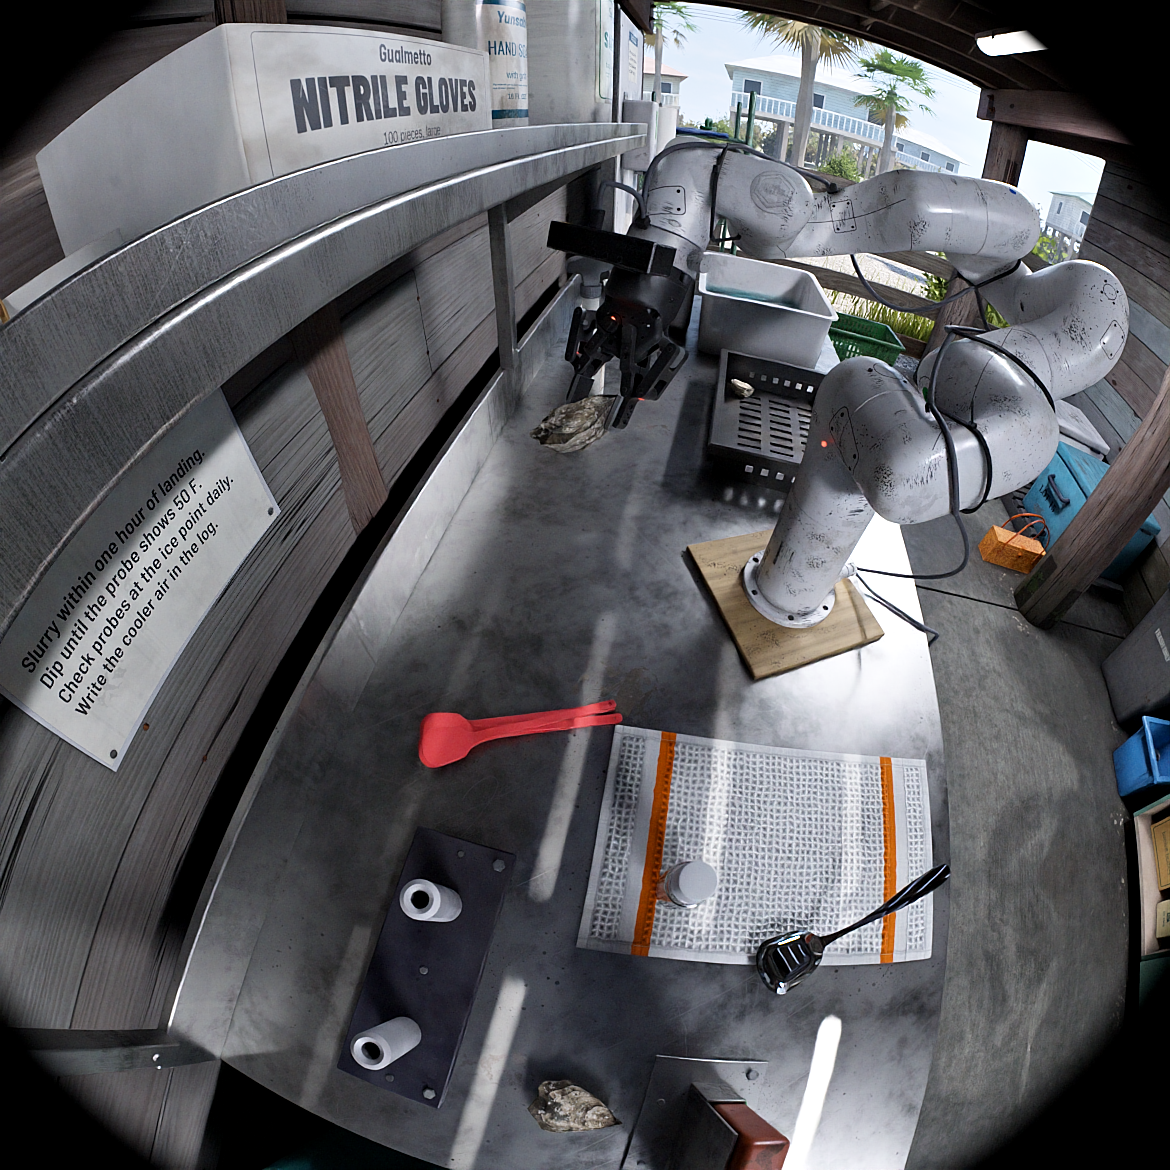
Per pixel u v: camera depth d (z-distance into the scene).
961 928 0.932
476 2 0.187
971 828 1.117
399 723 0.512
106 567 0.281
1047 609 1.483
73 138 0.064
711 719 0.514
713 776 0.472
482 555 0.661
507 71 0.244
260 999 0.317
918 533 1.892
